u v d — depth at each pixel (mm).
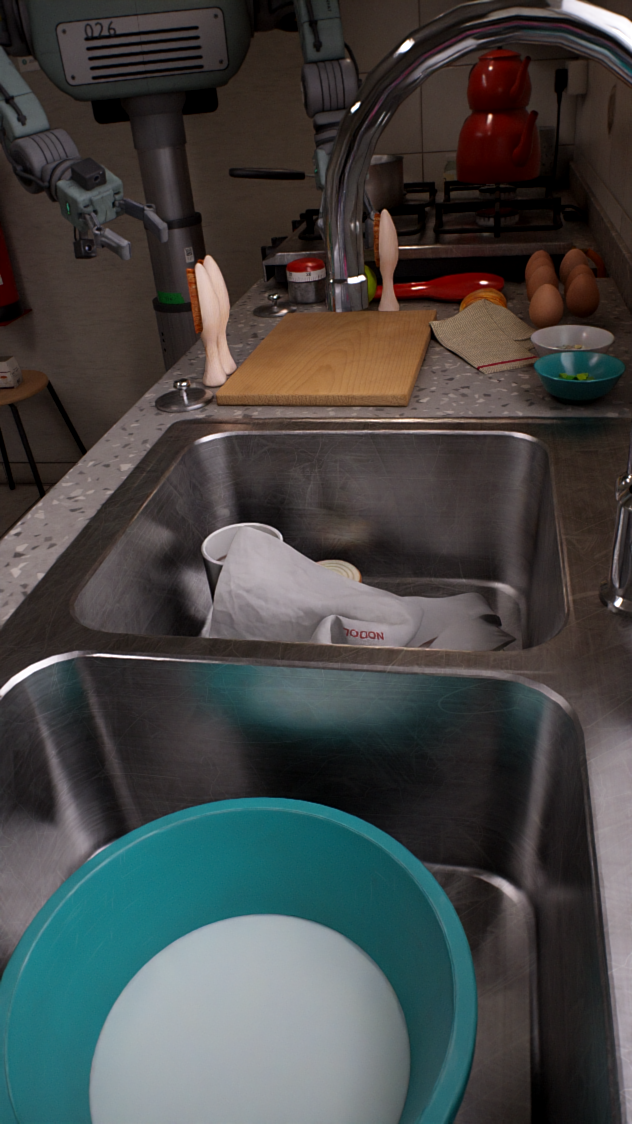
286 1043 478
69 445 2858
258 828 537
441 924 452
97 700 581
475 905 565
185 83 1503
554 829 509
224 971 521
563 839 477
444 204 1408
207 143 2252
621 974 339
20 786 549
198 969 523
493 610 856
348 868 521
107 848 516
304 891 543
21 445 2894
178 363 1097
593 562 606
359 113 429
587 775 435
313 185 2262
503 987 513
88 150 2318
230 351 1123
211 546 845
